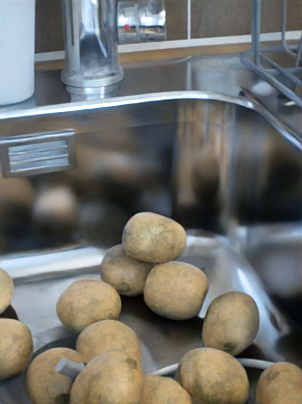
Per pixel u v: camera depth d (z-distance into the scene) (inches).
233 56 26.57
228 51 27.67
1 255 23.84
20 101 22.46
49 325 21.92
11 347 18.96
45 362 18.22
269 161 21.41
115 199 24.19
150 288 21.63
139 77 24.55
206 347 20.10
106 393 15.57
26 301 23.01
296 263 20.19
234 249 24.32
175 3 27.69
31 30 21.56
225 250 24.62
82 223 24.23
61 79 24.38
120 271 22.35
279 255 21.29
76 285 21.26
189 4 27.90
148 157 23.88
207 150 23.93
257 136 22.09
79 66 23.54
